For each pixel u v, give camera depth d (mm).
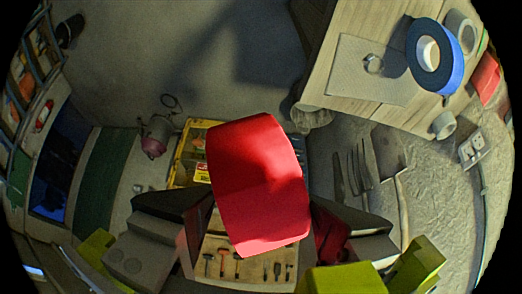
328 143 1439
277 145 95
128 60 1094
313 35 319
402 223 436
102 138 2010
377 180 745
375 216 60
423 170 432
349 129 1103
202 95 1547
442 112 266
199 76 1337
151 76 1304
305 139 2095
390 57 209
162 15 791
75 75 1042
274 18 860
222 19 879
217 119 1878
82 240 1146
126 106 1680
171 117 1879
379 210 678
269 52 1107
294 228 91
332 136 1372
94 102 1552
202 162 1649
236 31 965
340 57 244
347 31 198
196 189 86
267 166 90
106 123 2031
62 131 2389
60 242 801
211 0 745
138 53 1051
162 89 1465
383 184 690
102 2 480
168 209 52
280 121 1829
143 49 1025
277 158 92
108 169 1756
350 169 1042
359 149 960
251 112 1736
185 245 51
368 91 297
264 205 85
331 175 1311
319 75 291
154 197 58
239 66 1239
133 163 1977
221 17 865
